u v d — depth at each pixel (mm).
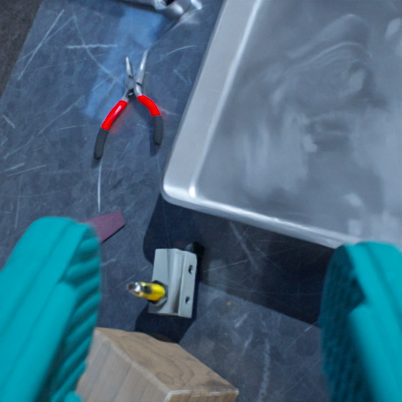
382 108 403
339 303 95
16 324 69
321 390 371
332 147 417
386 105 401
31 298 74
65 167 592
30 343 66
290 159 435
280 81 461
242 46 494
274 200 432
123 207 526
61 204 578
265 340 405
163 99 536
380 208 382
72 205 568
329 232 398
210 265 451
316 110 434
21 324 69
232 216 410
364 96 414
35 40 697
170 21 562
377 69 414
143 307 478
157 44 564
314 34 455
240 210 446
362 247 93
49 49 673
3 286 74
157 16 576
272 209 431
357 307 78
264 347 404
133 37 589
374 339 71
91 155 573
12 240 608
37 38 695
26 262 81
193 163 480
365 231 384
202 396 363
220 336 427
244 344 413
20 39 2362
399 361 67
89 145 580
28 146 641
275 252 420
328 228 400
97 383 369
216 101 486
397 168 384
